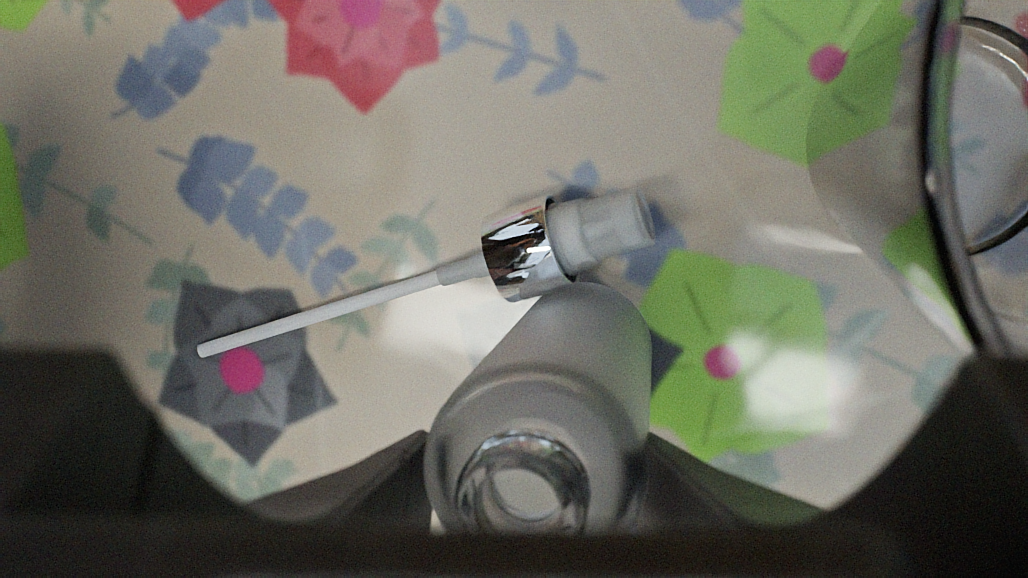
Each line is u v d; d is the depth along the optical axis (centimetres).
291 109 23.9
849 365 22.4
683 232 22.6
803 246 22.2
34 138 25.2
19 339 26.2
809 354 22.6
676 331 23.0
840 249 22.1
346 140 23.7
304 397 25.0
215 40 23.9
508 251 20.9
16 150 25.4
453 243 23.7
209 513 5.9
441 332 24.1
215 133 24.3
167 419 25.8
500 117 23.0
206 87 24.2
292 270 24.5
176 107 24.4
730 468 23.3
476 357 24.0
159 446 5.2
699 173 22.4
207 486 5.9
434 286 22.9
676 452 13.0
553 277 21.0
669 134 22.4
